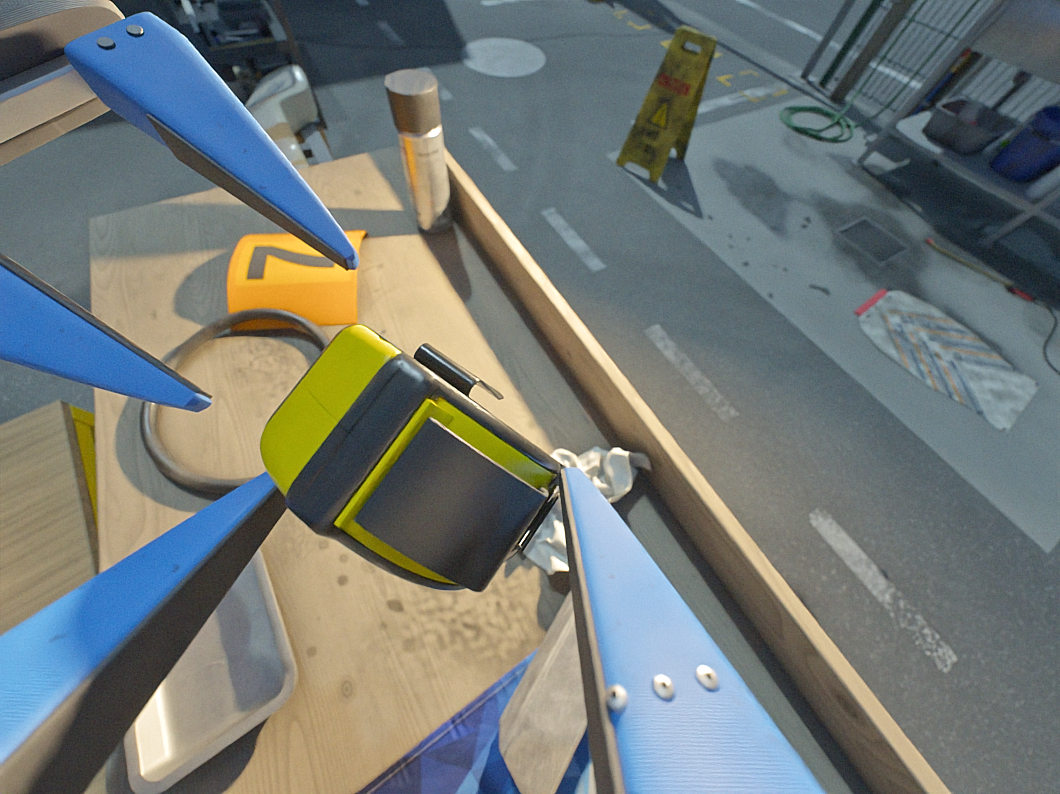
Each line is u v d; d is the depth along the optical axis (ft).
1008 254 6.581
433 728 1.101
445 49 9.392
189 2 5.855
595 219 6.439
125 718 0.181
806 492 4.259
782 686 1.197
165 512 1.349
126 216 2.082
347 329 0.296
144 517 1.337
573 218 6.419
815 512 4.148
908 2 7.521
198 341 1.650
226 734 1.005
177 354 1.606
